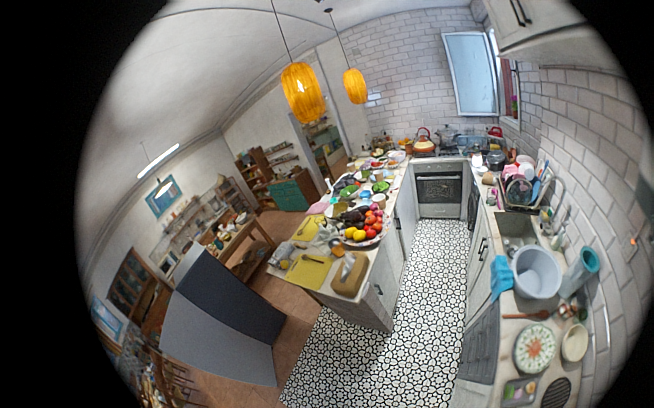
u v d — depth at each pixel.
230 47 0.668
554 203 0.652
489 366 0.434
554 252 0.570
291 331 1.597
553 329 0.320
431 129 2.083
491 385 0.331
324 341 1.453
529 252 0.574
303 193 3.246
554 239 0.568
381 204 1.270
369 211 1.227
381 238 1.102
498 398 0.243
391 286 1.432
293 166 3.133
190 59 0.400
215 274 1.024
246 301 1.278
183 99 0.844
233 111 2.702
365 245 1.025
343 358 1.275
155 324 1.033
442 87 1.622
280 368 1.218
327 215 1.376
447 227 2.222
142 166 0.983
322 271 1.008
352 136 2.576
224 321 0.998
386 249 1.258
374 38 1.372
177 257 2.053
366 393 0.954
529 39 0.179
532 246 0.565
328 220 1.429
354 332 1.482
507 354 0.372
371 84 1.880
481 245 1.002
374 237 1.080
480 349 0.630
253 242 2.971
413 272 1.863
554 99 0.399
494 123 1.654
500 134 1.484
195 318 0.701
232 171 3.828
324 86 2.043
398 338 1.331
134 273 0.916
